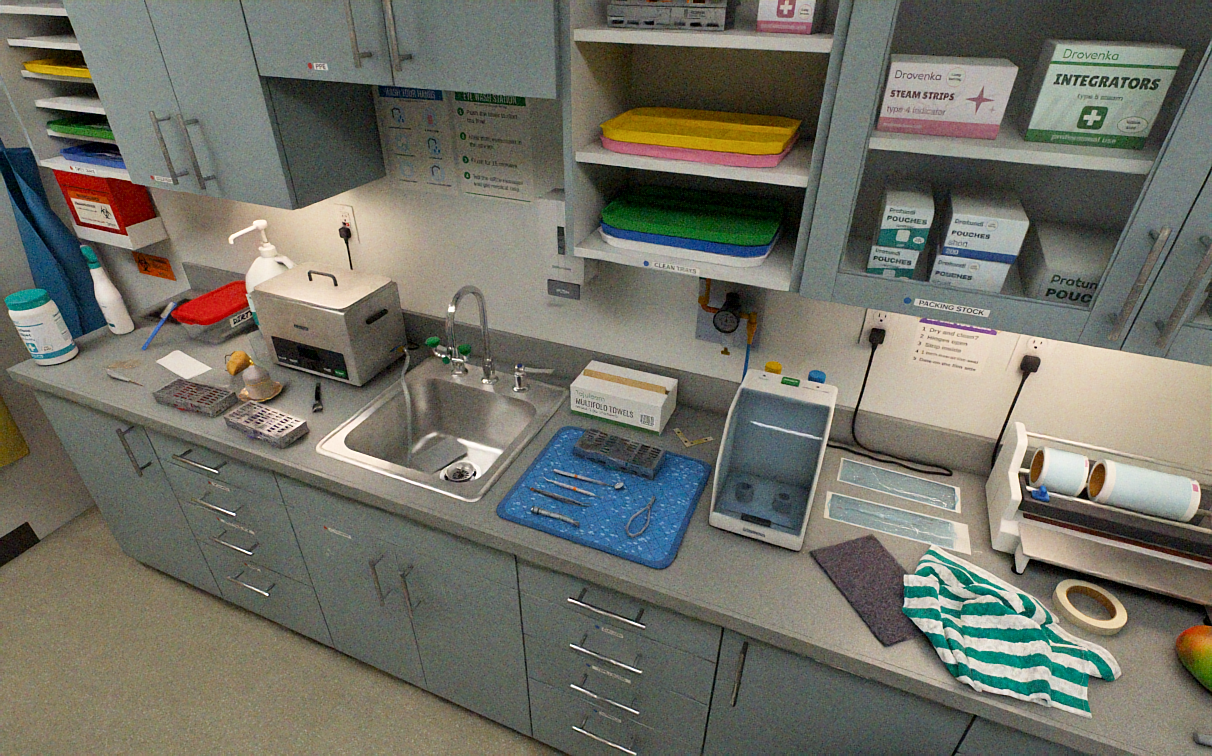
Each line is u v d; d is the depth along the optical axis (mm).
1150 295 931
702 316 1612
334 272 1873
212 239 2215
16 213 2194
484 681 1751
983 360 1398
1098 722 1023
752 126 1229
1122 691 1067
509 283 1804
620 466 1512
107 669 2087
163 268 2404
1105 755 1006
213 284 2307
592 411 1686
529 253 1728
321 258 2051
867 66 928
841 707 1235
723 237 1181
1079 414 1376
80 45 1530
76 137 1811
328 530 1678
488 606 1554
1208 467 1328
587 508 1414
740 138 1186
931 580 1194
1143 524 1209
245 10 1299
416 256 1890
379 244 1924
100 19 1464
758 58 1263
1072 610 1178
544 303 1791
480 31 1128
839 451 1591
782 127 1211
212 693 2020
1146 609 1203
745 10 1231
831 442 1621
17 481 2437
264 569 1949
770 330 1562
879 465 1547
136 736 1907
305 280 1825
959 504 1435
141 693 2019
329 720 1949
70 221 2410
